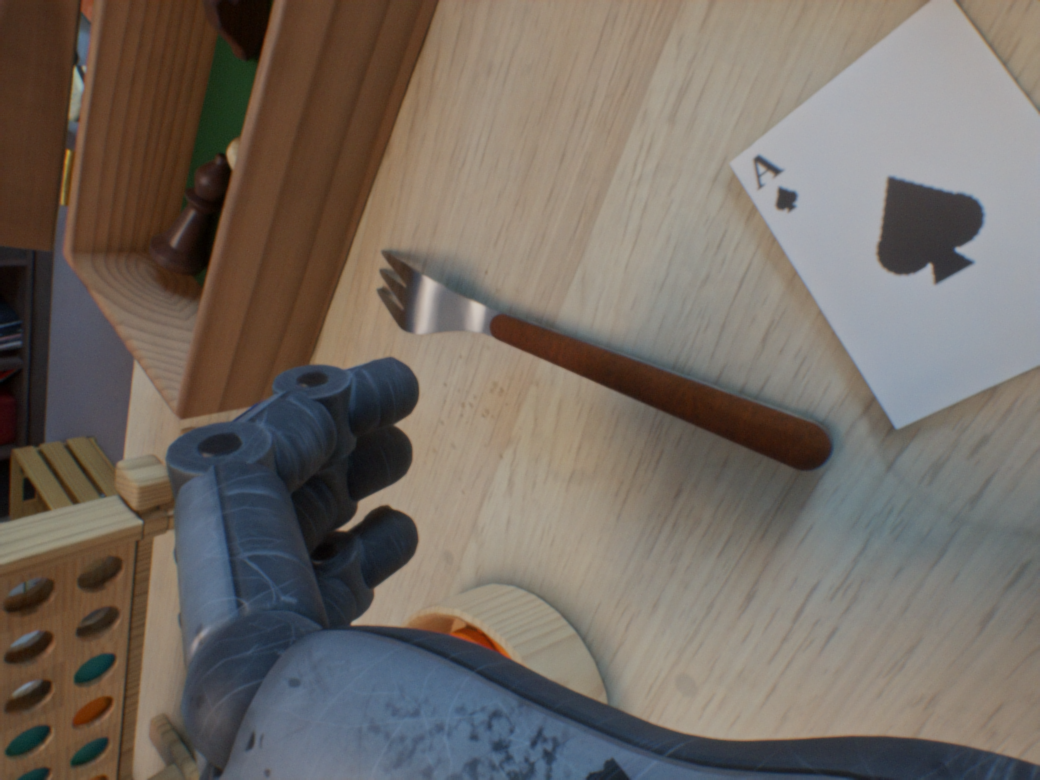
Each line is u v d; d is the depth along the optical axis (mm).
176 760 513
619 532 254
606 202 237
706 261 219
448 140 277
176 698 523
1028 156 164
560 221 250
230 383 327
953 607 190
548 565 277
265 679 77
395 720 69
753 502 221
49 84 327
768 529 219
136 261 390
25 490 2786
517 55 251
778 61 197
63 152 348
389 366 151
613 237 238
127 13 318
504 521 289
